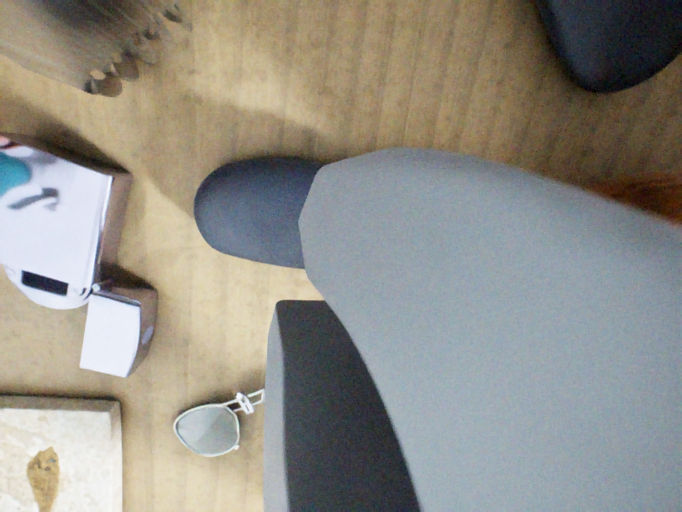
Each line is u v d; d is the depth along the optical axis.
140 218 0.166
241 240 0.147
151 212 0.166
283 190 0.139
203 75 0.147
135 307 0.160
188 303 0.181
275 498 0.052
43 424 0.191
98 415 0.190
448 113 0.154
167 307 0.182
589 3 0.124
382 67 0.147
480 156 0.160
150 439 0.210
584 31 0.129
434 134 0.157
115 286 0.166
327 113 0.153
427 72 0.148
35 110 0.151
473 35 0.144
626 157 0.162
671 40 0.128
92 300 0.158
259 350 0.192
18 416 0.188
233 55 0.145
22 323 0.183
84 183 0.141
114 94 0.123
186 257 0.173
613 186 0.125
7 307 0.180
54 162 0.138
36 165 0.139
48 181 0.141
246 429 0.209
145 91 0.149
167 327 0.186
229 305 0.182
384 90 0.150
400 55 0.146
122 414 0.204
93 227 0.147
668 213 0.100
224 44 0.144
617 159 0.162
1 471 0.201
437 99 0.152
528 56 0.148
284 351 0.068
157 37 0.111
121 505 0.224
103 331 0.163
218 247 0.152
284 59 0.146
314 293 0.181
